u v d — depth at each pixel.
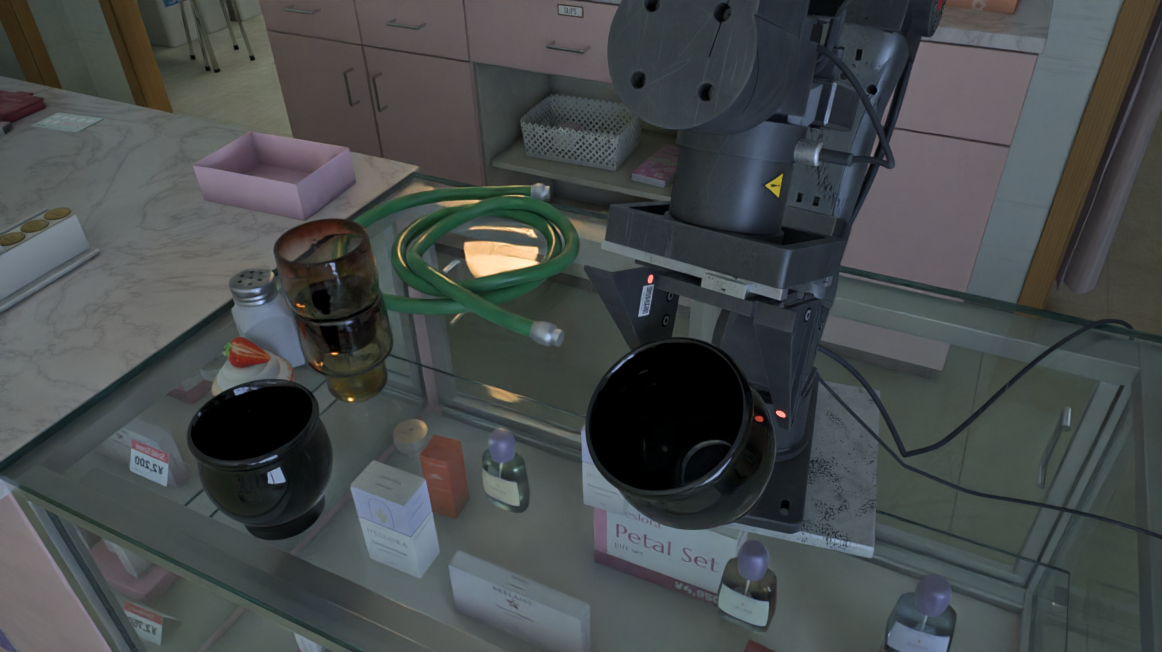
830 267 0.417
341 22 2.296
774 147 0.382
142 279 0.935
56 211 0.959
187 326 0.862
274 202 1.034
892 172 1.842
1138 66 2.065
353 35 2.302
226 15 4.286
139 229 1.026
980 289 2.343
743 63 0.305
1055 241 2.169
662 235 0.406
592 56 2.013
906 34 0.561
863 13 0.562
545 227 0.976
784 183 0.397
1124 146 2.156
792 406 0.446
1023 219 2.185
